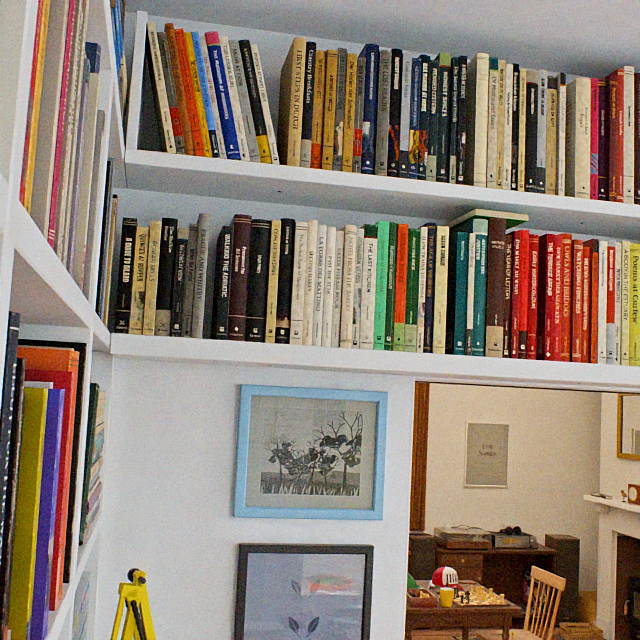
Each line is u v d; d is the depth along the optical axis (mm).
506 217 1479
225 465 1506
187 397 1503
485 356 1451
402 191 1435
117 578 1448
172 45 1377
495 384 1685
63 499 774
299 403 1531
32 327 904
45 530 671
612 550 7015
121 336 1312
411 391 1592
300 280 1383
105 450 1435
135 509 1466
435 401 7619
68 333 912
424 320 1431
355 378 1571
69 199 654
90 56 837
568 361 1484
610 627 6938
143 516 1467
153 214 1519
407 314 1423
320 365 1376
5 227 374
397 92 1453
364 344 1401
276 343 1372
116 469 1465
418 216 1616
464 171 1523
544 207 1493
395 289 1424
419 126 1463
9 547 474
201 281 1351
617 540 7011
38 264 484
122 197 1510
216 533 1491
